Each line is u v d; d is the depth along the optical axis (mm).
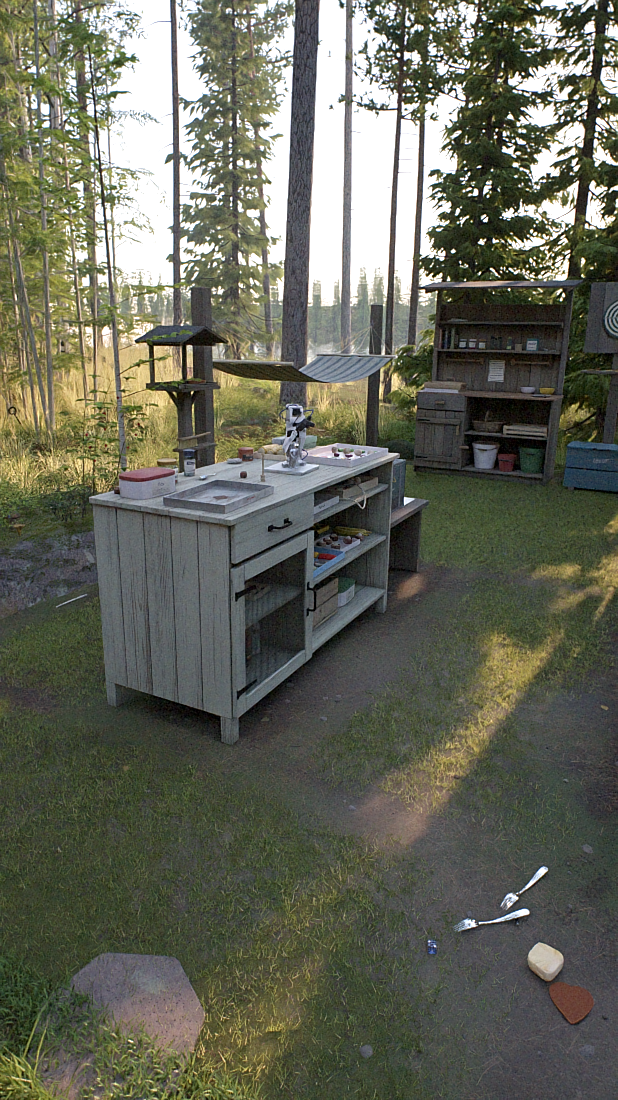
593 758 2367
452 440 6853
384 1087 1322
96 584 3911
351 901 1760
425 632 3346
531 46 9201
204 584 2292
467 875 1849
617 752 2404
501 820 2060
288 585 2771
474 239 9523
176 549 2311
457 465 6890
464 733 2501
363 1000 1496
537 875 1836
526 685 2853
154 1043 1380
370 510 3478
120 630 2529
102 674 2896
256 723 2555
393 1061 1370
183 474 2818
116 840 1957
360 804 2123
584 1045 1405
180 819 2047
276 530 2424
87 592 3789
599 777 2266
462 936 1633
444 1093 1313
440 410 7321
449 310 7019
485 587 3944
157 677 2500
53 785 2184
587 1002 1488
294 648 2704
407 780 2239
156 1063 1346
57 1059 1358
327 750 2395
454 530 5020
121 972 1547
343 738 2466
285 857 1905
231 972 1558
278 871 1852
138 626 2482
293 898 1766
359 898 1769
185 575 2321
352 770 2287
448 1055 1365
